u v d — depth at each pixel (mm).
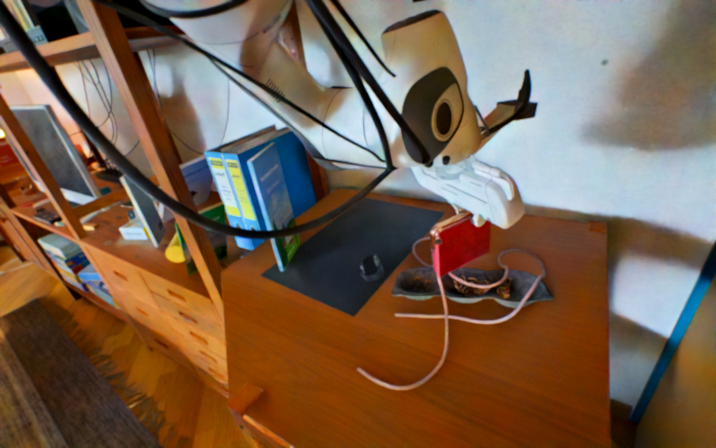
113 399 1398
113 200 1376
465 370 512
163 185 710
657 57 659
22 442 1284
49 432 1306
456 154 438
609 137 761
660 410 858
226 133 1464
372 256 761
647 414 978
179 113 1572
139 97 616
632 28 657
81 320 1874
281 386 528
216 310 903
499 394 473
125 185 1046
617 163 777
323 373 539
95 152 1992
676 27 627
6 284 2308
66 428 1311
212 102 1412
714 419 541
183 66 1398
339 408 485
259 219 972
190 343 1190
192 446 1195
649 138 725
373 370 532
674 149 712
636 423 1078
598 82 724
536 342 538
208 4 191
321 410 486
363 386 510
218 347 1048
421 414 463
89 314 1911
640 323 928
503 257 732
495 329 570
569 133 798
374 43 936
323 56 1037
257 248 894
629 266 871
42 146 1410
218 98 1381
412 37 348
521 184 913
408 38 349
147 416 1312
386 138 322
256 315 674
